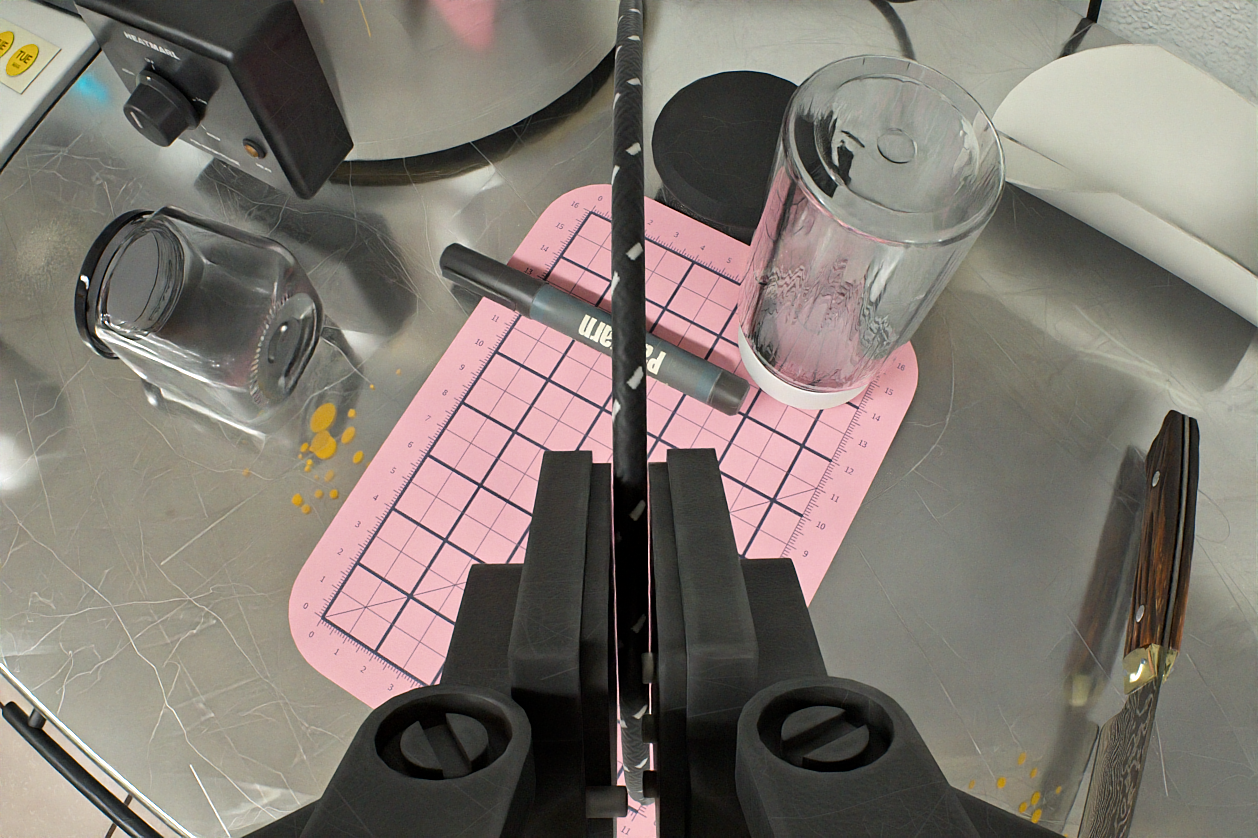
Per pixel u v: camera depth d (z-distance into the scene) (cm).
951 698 35.6
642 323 10.0
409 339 41.4
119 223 36.7
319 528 38.6
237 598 37.6
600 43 43.1
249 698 36.2
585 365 40.3
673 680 7.2
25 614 37.4
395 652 36.4
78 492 39.3
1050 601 36.7
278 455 39.7
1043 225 42.7
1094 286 41.6
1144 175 43.3
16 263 43.7
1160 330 40.8
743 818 6.4
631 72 11.5
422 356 41.1
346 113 39.3
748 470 38.6
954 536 37.8
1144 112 42.6
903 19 47.2
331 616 36.9
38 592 37.8
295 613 37.0
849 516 37.8
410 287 42.3
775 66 46.1
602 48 43.5
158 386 41.0
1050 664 35.8
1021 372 40.2
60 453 40.0
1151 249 38.1
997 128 44.7
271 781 35.0
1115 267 41.9
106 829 114.8
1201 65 47.0
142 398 40.8
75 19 49.9
